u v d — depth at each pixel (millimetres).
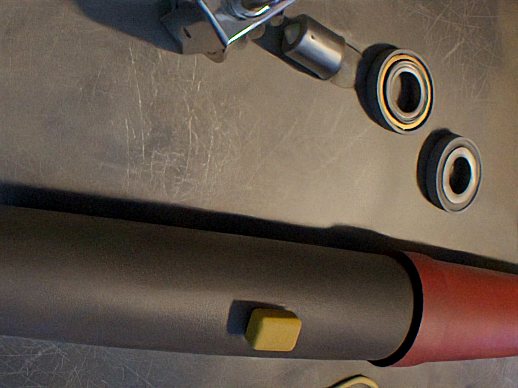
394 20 136
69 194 164
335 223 158
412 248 157
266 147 154
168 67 150
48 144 160
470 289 126
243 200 159
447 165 139
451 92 139
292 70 146
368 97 143
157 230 138
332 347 130
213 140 155
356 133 149
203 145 156
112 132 158
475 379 169
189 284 128
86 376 181
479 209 149
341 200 155
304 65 137
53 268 129
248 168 156
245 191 158
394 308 125
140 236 135
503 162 142
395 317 125
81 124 158
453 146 138
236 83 149
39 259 129
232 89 150
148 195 162
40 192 165
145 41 149
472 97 138
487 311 123
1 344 180
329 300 126
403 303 125
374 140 148
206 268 129
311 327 127
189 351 138
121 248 131
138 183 161
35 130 160
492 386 169
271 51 145
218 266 129
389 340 127
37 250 130
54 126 159
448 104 140
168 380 179
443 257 156
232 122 153
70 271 129
